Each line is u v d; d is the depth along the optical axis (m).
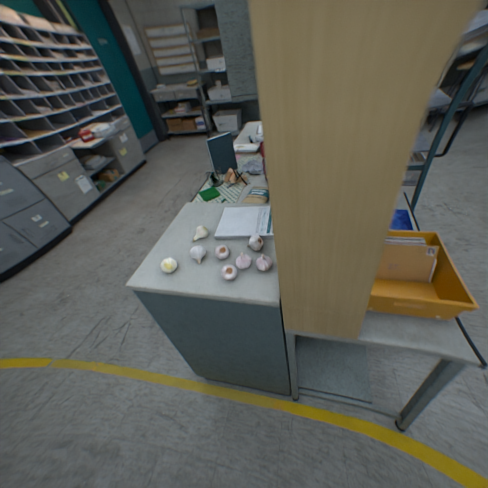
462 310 0.786
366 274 0.629
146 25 4.363
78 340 1.921
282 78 0.385
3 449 1.560
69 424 1.541
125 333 1.906
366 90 0.373
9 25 2.832
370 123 0.400
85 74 3.325
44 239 2.737
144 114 4.742
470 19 0.326
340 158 0.448
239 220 1.142
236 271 0.903
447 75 3.963
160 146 4.987
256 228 1.081
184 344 1.235
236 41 0.863
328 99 0.391
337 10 0.329
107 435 1.459
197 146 4.710
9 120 2.625
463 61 3.878
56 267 2.604
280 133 0.442
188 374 1.616
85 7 3.811
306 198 0.519
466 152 3.191
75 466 1.417
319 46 0.351
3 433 1.609
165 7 4.163
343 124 0.410
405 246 0.924
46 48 2.987
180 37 4.313
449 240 2.161
